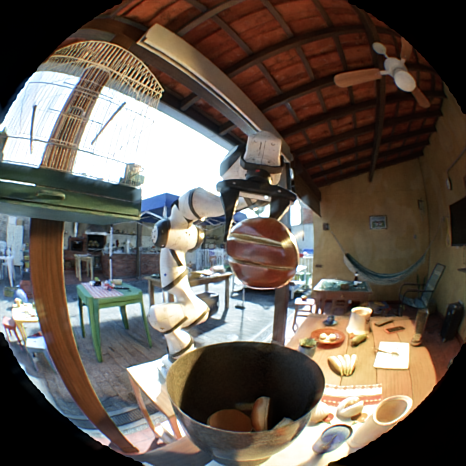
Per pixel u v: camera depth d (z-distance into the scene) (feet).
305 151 8.017
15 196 0.436
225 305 12.313
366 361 2.081
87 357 4.277
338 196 13.074
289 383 1.125
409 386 0.962
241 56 3.466
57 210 0.687
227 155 1.594
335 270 12.791
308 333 3.578
